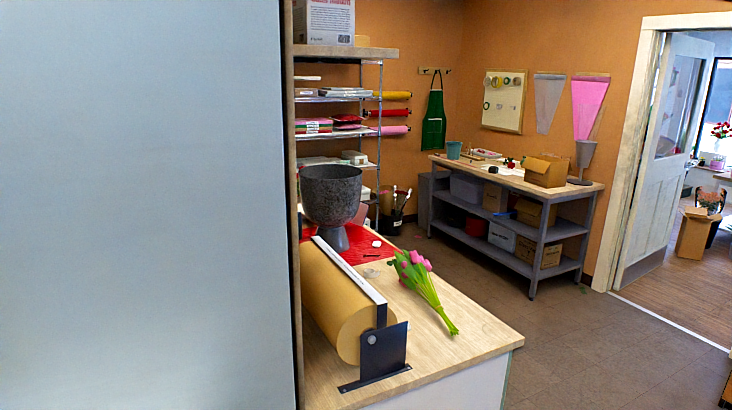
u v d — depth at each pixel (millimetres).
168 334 715
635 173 3141
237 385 808
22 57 517
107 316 658
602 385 2367
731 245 4028
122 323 672
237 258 735
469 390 1282
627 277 3456
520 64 3867
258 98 675
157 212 651
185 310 717
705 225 3912
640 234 3386
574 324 2965
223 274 731
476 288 3453
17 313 595
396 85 4331
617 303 3243
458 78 4665
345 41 855
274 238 758
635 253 3432
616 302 3258
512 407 2210
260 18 642
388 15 4071
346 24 846
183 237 681
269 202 734
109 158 599
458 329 1344
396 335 1109
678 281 3601
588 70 3267
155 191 641
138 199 633
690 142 3525
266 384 839
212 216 694
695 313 3100
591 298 3316
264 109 685
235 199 704
